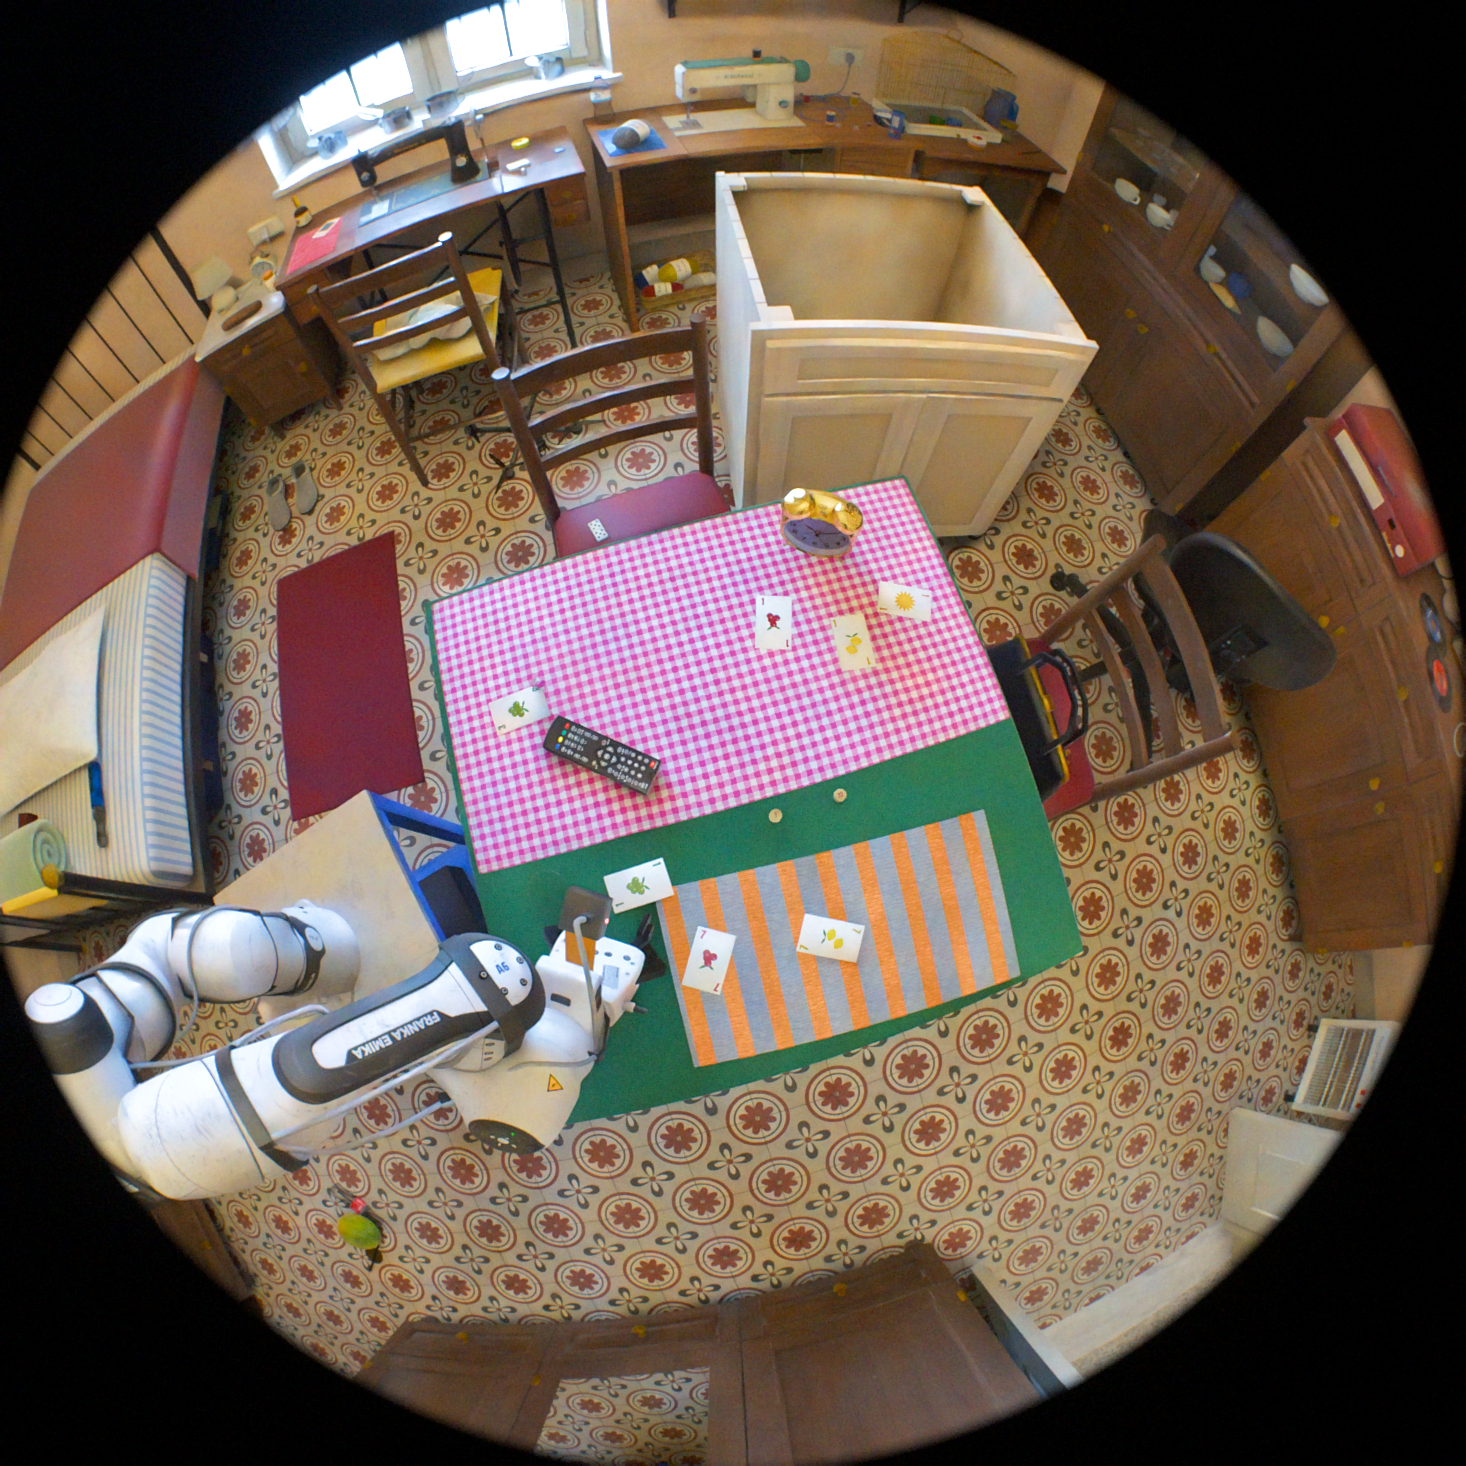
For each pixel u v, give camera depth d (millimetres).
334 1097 377
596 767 915
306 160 1261
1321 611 1200
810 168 1602
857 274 1479
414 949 924
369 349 1343
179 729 1339
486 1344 1079
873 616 992
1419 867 907
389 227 1298
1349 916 1200
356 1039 412
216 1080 338
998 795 925
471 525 1882
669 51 1241
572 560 1017
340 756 1702
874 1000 852
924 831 909
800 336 1013
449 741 947
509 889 895
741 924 880
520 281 1735
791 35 1223
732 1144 1459
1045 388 1119
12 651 1238
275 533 1902
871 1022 844
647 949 776
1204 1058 1458
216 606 1839
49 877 716
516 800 925
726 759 939
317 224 1349
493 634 987
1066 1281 1281
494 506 1897
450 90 1278
